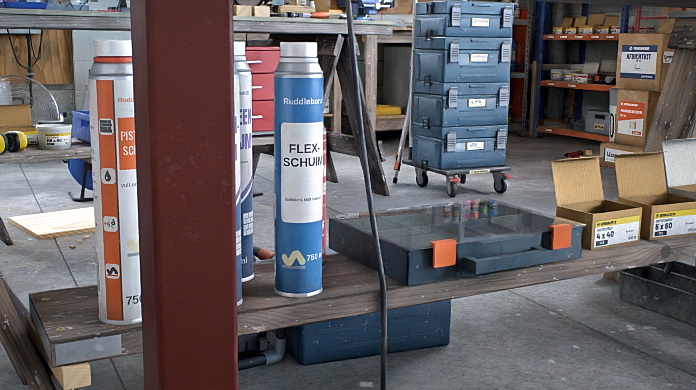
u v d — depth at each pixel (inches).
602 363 74.26
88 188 147.36
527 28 250.86
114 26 117.17
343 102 243.85
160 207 28.21
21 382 68.64
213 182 28.90
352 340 74.03
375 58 223.52
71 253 110.25
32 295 40.54
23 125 127.84
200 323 29.63
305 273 40.60
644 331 82.73
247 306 39.26
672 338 80.84
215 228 29.24
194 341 29.65
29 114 128.55
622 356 75.99
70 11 112.93
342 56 146.24
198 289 29.36
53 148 120.04
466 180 173.27
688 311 84.61
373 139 150.04
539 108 254.44
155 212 28.24
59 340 34.58
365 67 223.05
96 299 40.04
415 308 75.94
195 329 29.58
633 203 54.82
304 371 71.64
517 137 255.07
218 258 29.49
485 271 43.87
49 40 206.90
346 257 48.44
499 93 155.55
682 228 54.78
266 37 213.21
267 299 40.36
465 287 44.88
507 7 152.45
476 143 155.70
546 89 275.52
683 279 90.38
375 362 73.85
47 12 111.13
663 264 96.24
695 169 60.02
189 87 27.91
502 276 46.07
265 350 74.89
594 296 94.09
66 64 209.71
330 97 245.12
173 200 28.37
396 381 69.75
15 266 103.62
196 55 27.82
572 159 54.10
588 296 94.06
